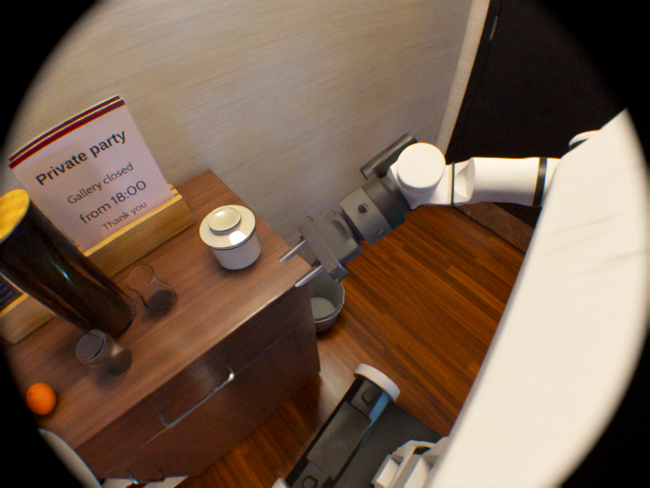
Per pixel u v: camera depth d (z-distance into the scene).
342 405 1.068
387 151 0.449
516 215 1.568
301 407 1.238
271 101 0.822
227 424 0.854
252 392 0.823
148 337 0.517
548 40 0.981
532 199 0.393
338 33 0.820
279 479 0.973
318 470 0.925
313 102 0.927
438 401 1.227
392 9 0.887
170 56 0.576
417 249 1.717
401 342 1.393
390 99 1.184
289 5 0.672
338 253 0.450
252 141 0.863
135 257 0.614
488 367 0.064
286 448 1.143
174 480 0.982
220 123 0.758
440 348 1.367
